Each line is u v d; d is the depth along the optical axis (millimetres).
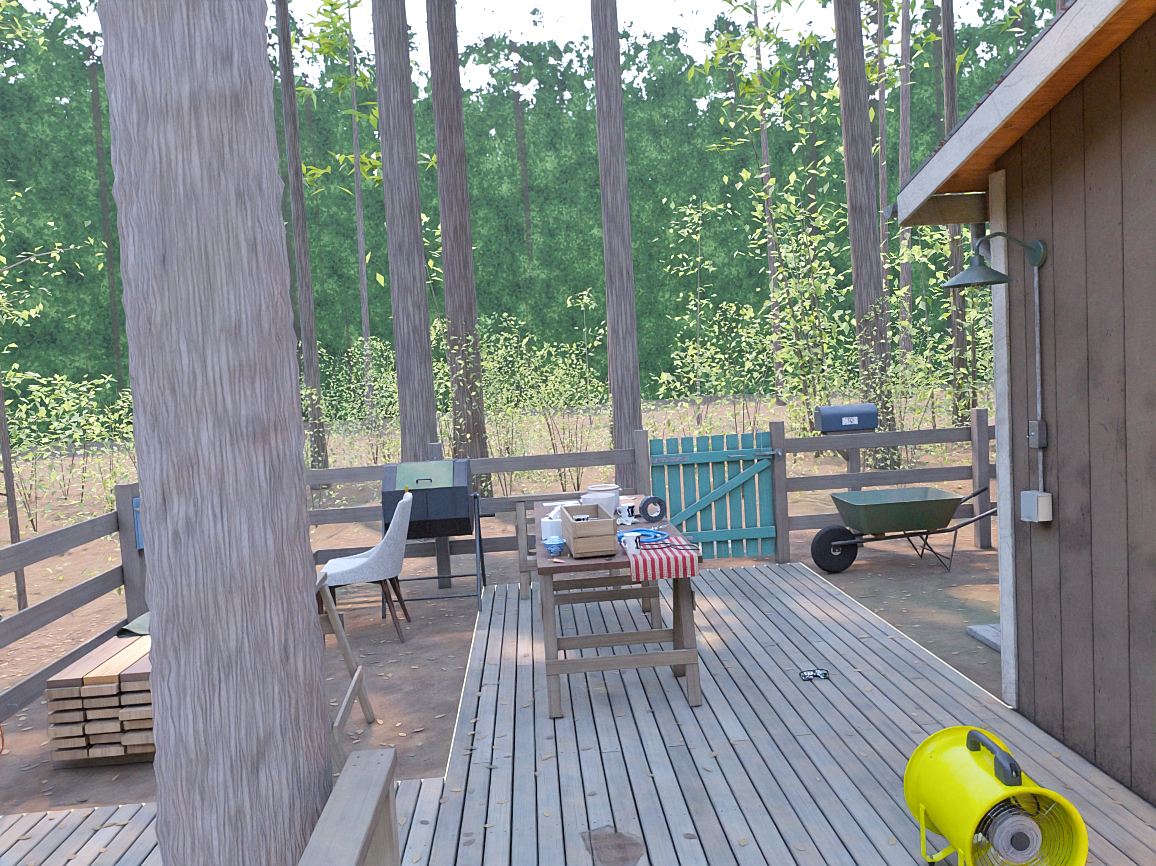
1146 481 2980
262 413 1692
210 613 1641
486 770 3630
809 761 3537
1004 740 3621
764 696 4265
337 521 6826
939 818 2639
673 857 2907
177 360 1629
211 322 1649
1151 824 2933
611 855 2938
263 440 1692
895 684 4304
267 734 1674
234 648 1647
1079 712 3439
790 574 6622
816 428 7382
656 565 3940
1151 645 3007
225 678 1648
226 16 1682
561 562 3983
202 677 1640
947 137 3595
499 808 3306
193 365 1635
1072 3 2752
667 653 4182
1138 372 2985
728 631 5302
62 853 3169
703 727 3930
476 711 4291
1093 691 3344
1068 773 3312
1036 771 3343
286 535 1733
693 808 3219
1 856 3189
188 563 1638
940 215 4103
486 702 4385
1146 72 2858
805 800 3230
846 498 6831
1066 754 3465
